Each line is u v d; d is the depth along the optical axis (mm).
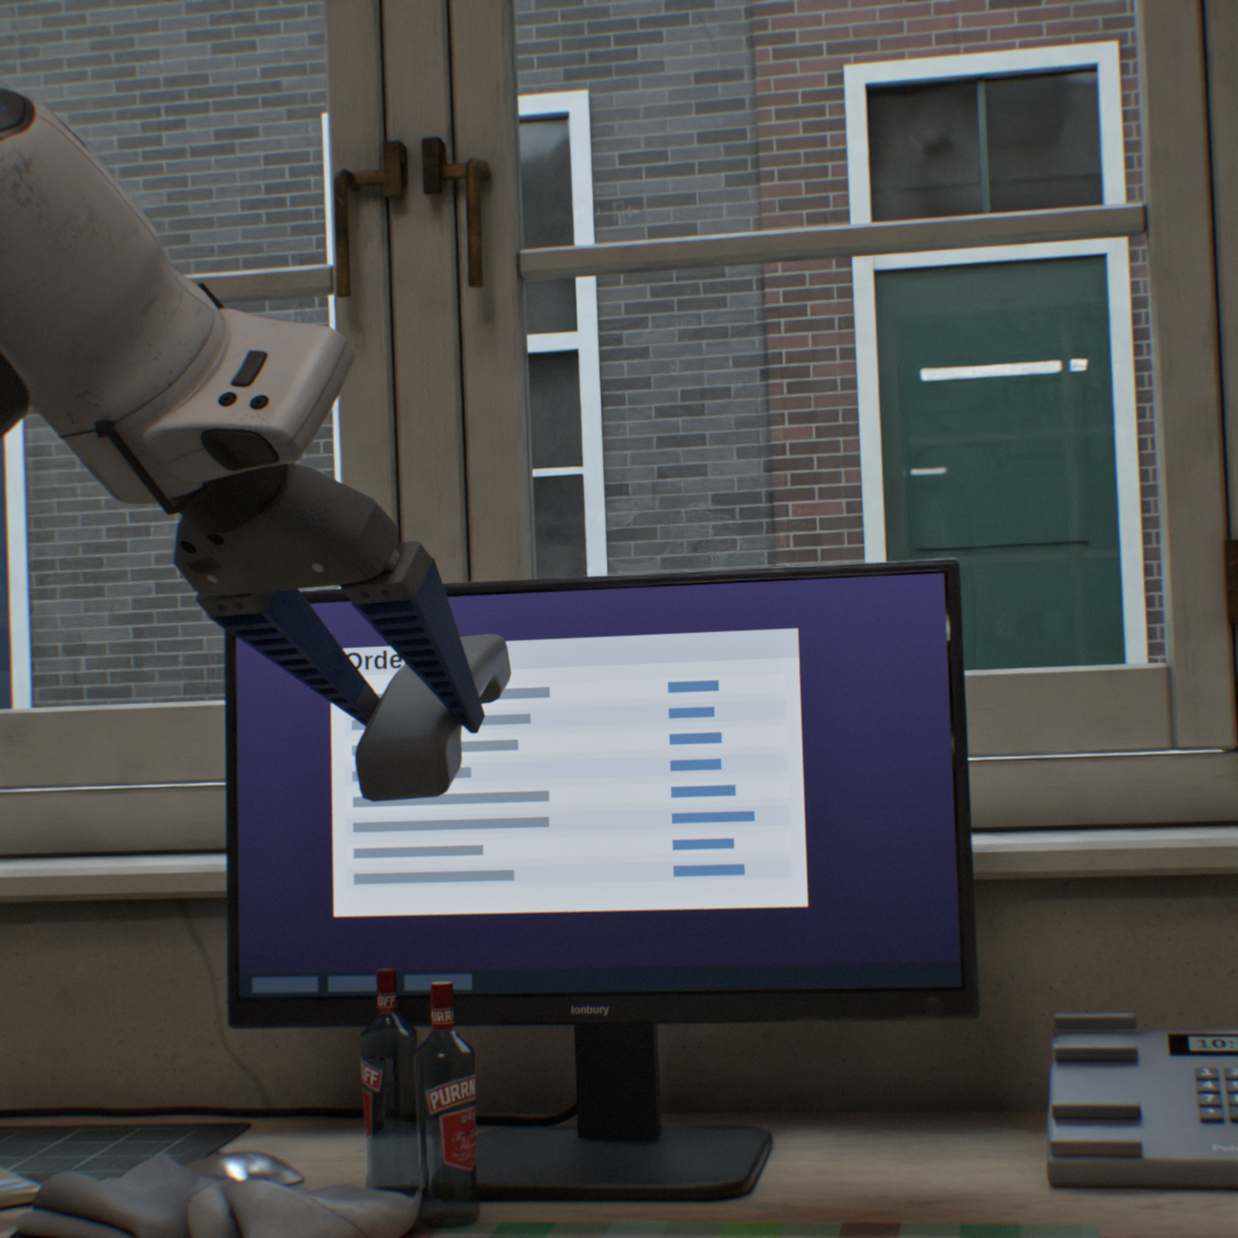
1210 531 1774
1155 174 1789
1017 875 1665
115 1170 1564
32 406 881
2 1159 1618
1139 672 1781
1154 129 1790
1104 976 1682
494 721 1518
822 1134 1602
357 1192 1388
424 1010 1508
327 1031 1792
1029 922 1693
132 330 869
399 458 1900
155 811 1928
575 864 1498
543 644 1517
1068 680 1791
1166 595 1782
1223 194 1779
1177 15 1789
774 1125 1641
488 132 1890
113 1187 1283
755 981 1468
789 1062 1724
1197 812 1770
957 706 1462
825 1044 1719
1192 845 1640
